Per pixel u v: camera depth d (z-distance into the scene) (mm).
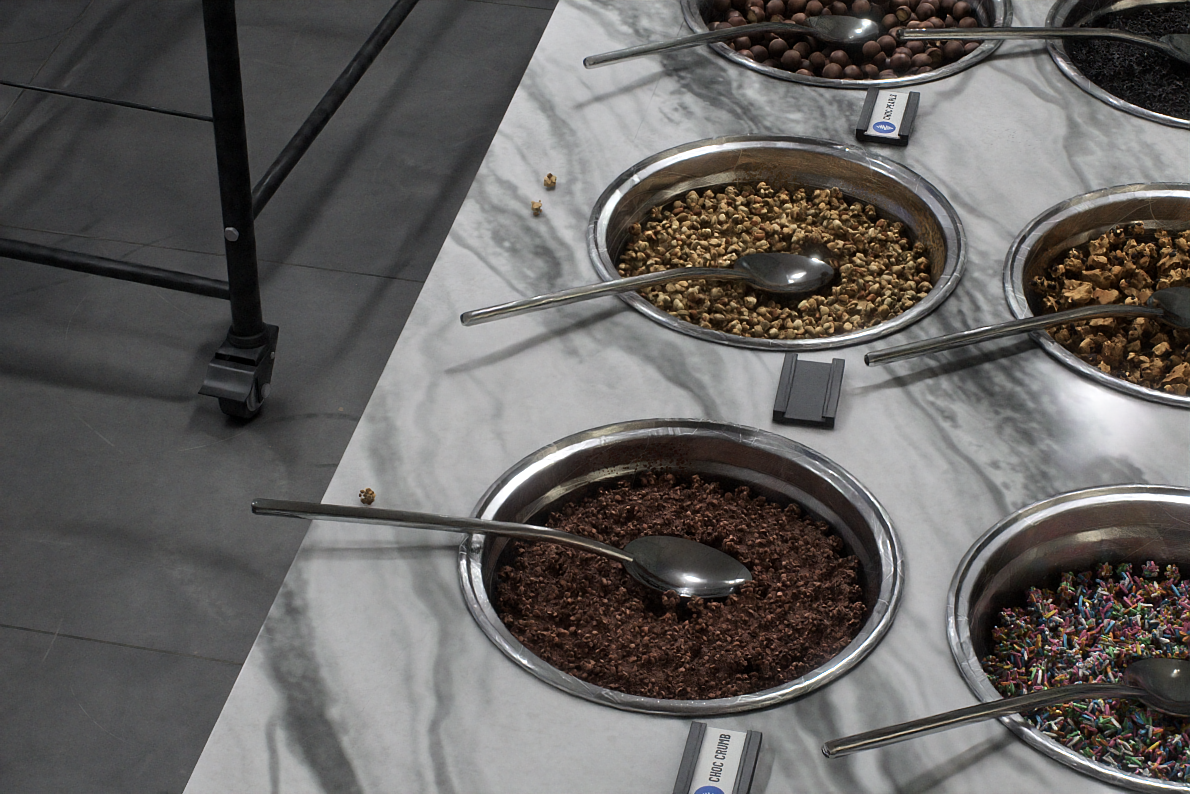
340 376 2633
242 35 3173
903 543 1043
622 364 1136
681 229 1246
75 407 2589
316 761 945
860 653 987
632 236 1255
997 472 1079
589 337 1151
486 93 3070
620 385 1124
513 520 1072
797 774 942
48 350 2664
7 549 2419
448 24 3198
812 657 1013
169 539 2432
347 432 2561
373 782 937
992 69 1337
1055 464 1083
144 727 2238
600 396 1118
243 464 2521
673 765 945
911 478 1075
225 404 2547
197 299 2737
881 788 937
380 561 1032
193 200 2885
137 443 2545
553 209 1232
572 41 1356
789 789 936
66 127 3003
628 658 1014
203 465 2519
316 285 2758
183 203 2880
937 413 1110
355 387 2619
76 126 3005
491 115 3031
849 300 1204
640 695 999
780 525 1079
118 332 2689
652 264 1230
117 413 2582
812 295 1221
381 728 959
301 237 2829
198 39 3165
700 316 1194
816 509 1083
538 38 3173
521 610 1038
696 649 1018
